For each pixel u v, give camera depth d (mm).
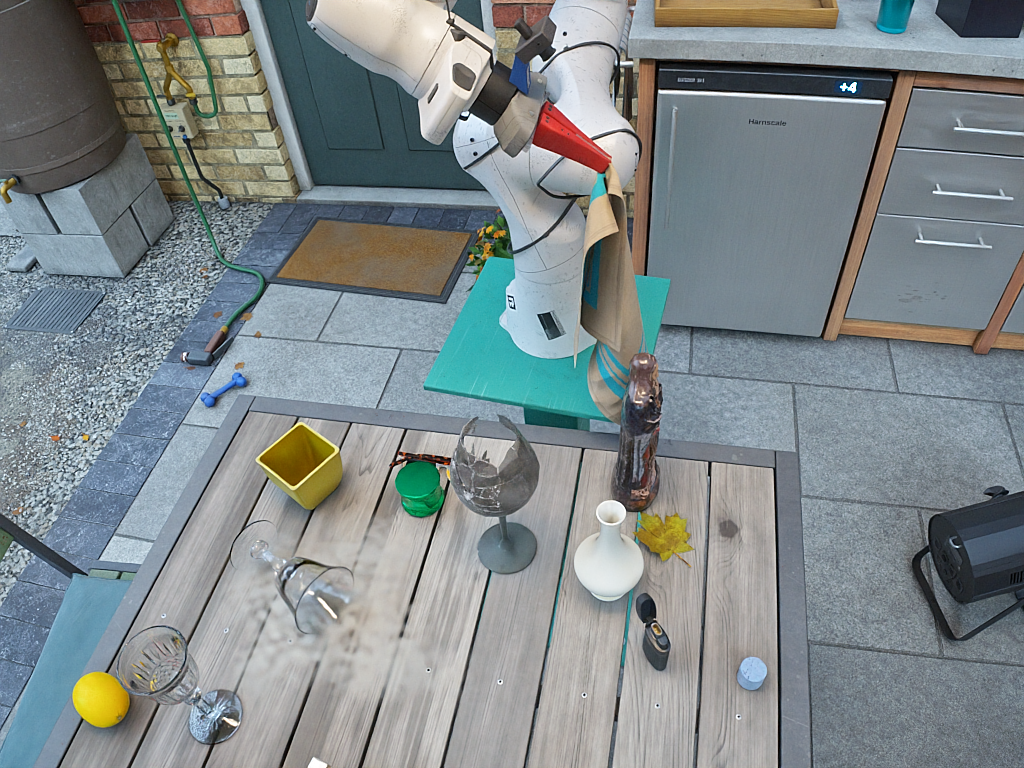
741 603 905
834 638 1600
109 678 855
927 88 1618
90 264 2746
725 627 886
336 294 2575
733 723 807
